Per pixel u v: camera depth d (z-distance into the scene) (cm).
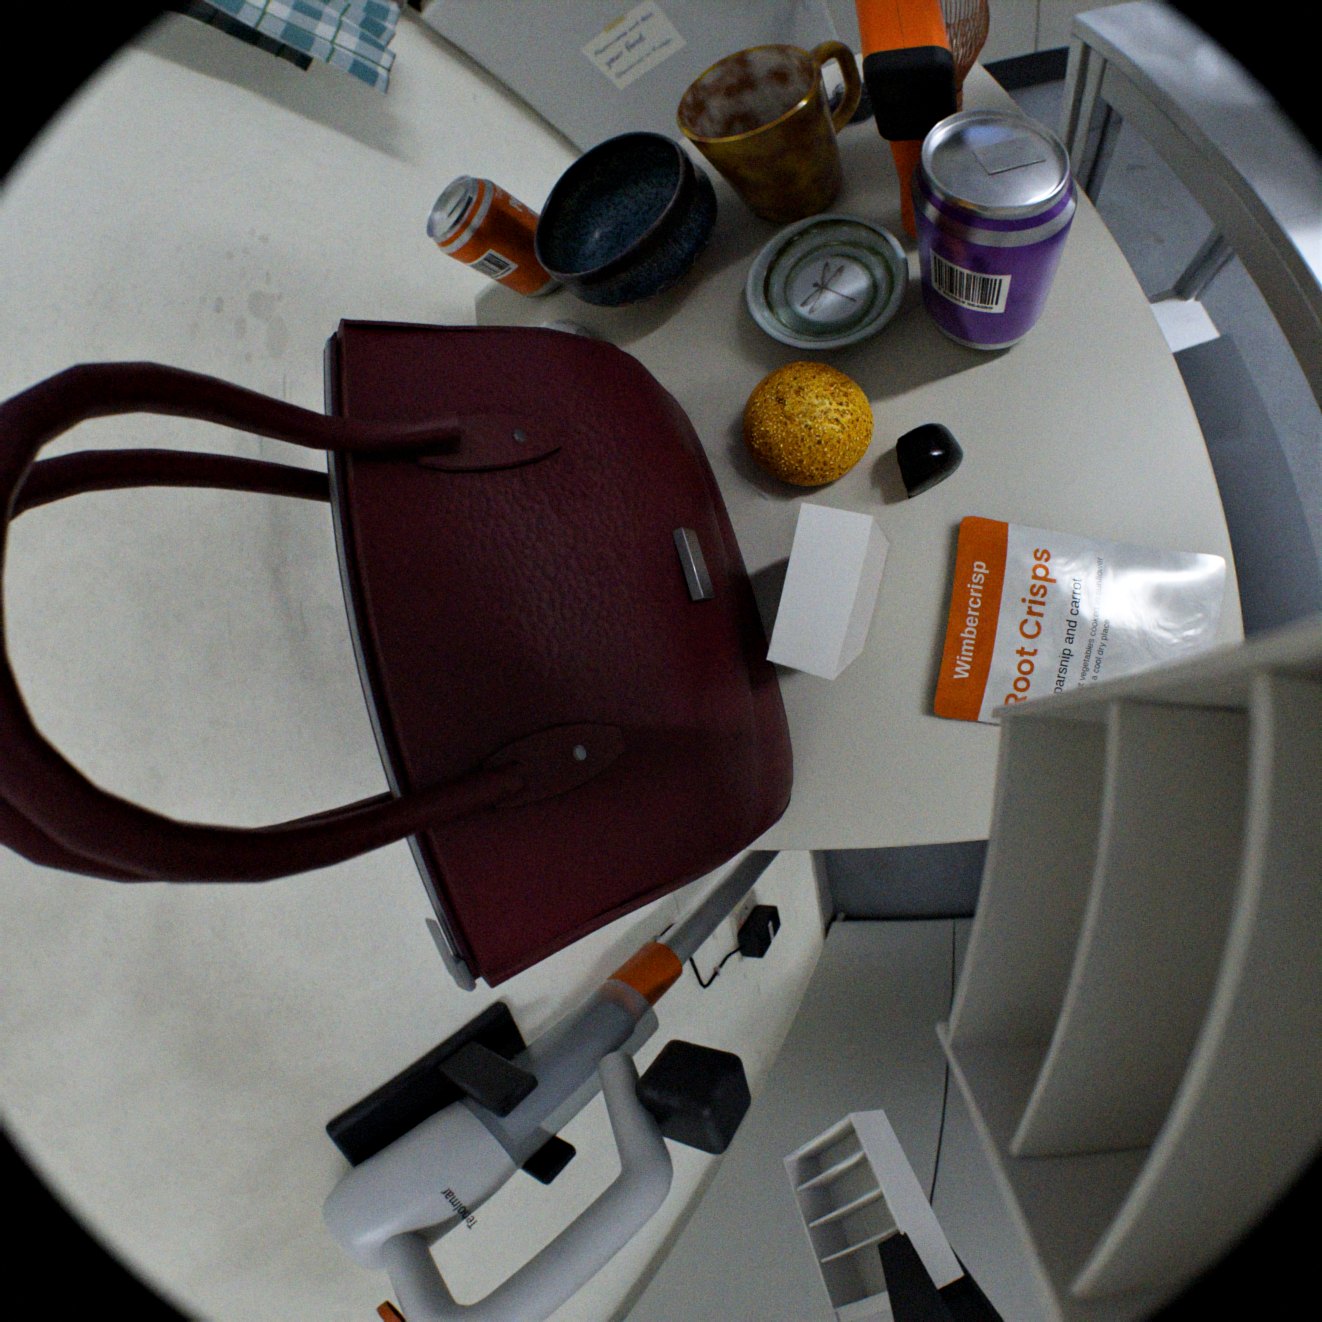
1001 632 20.4
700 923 42.3
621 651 17.7
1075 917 5.5
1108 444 17.0
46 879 9.5
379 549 12.9
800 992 80.6
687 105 16.6
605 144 20.7
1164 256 46.4
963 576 21.4
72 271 9.8
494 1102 19.6
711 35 40.6
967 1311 6.7
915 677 24.1
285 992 18.0
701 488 21.8
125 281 12.9
